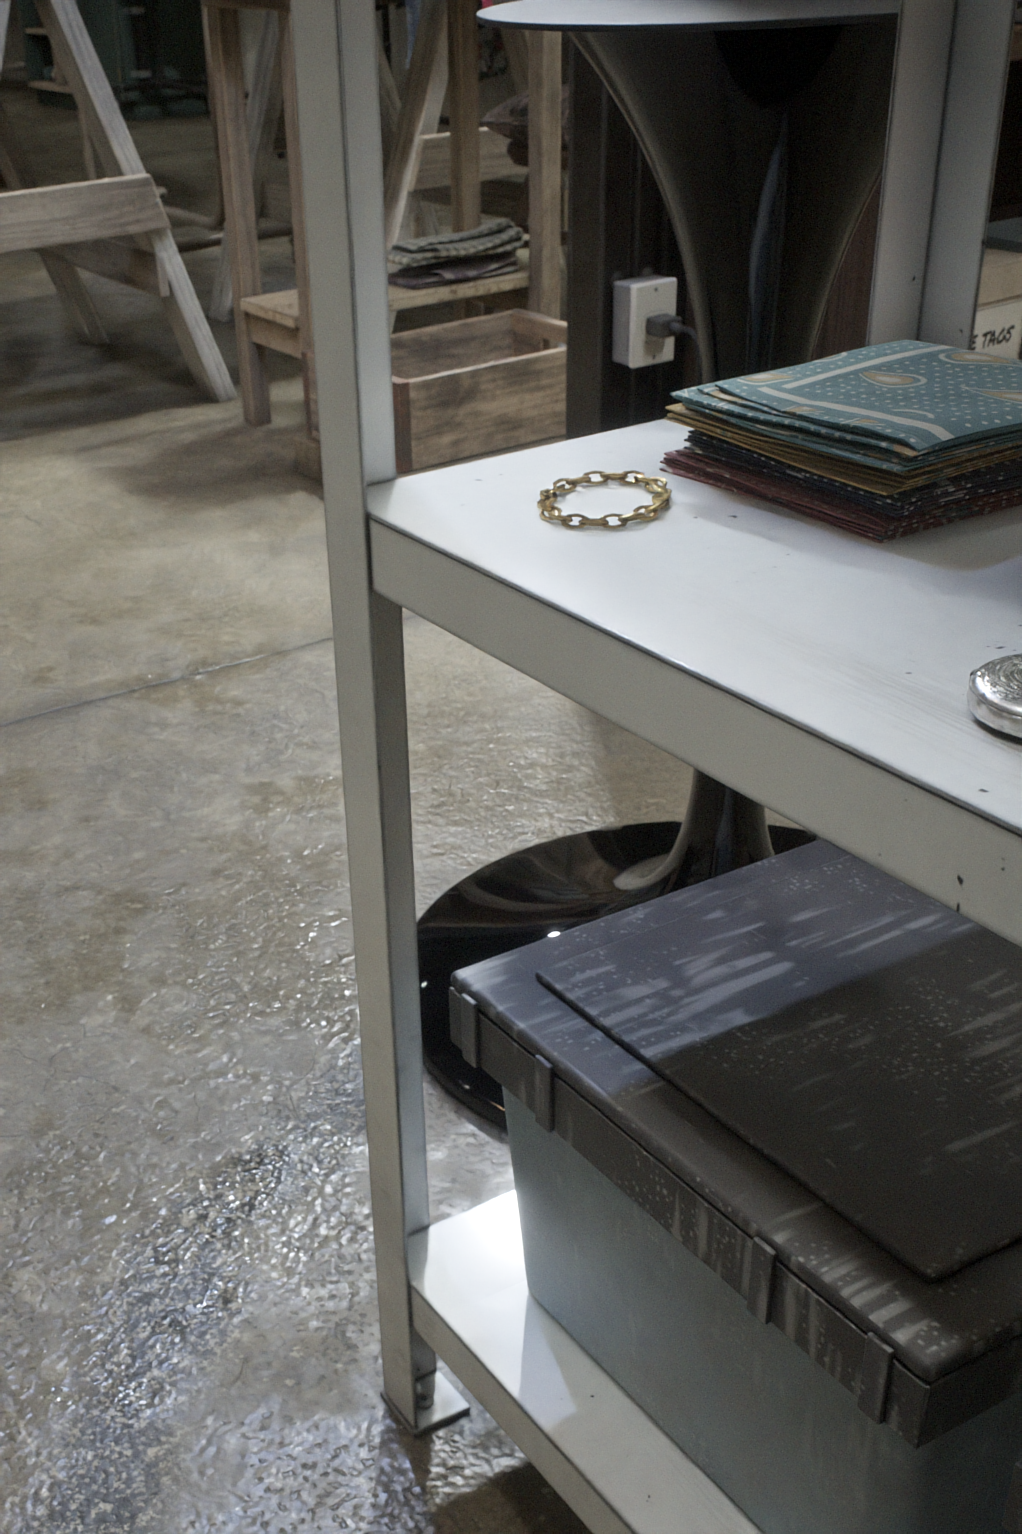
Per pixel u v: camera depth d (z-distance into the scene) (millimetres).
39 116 7333
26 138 6679
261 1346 1083
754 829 1295
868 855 513
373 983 860
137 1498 986
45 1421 1040
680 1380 807
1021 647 559
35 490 2683
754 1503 787
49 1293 1135
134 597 2249
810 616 592
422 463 2454
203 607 2204
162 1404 1046
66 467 2782
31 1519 977
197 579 2294
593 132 1748
